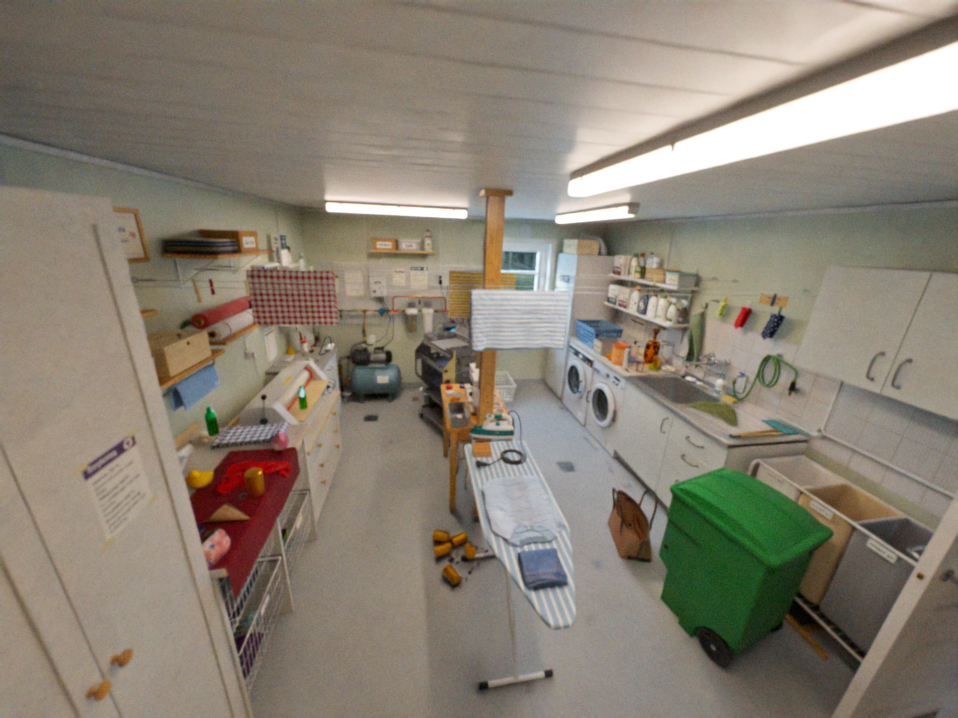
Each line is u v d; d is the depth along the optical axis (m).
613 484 3.053
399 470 3.120
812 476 2.134
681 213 2.818
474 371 2.731
